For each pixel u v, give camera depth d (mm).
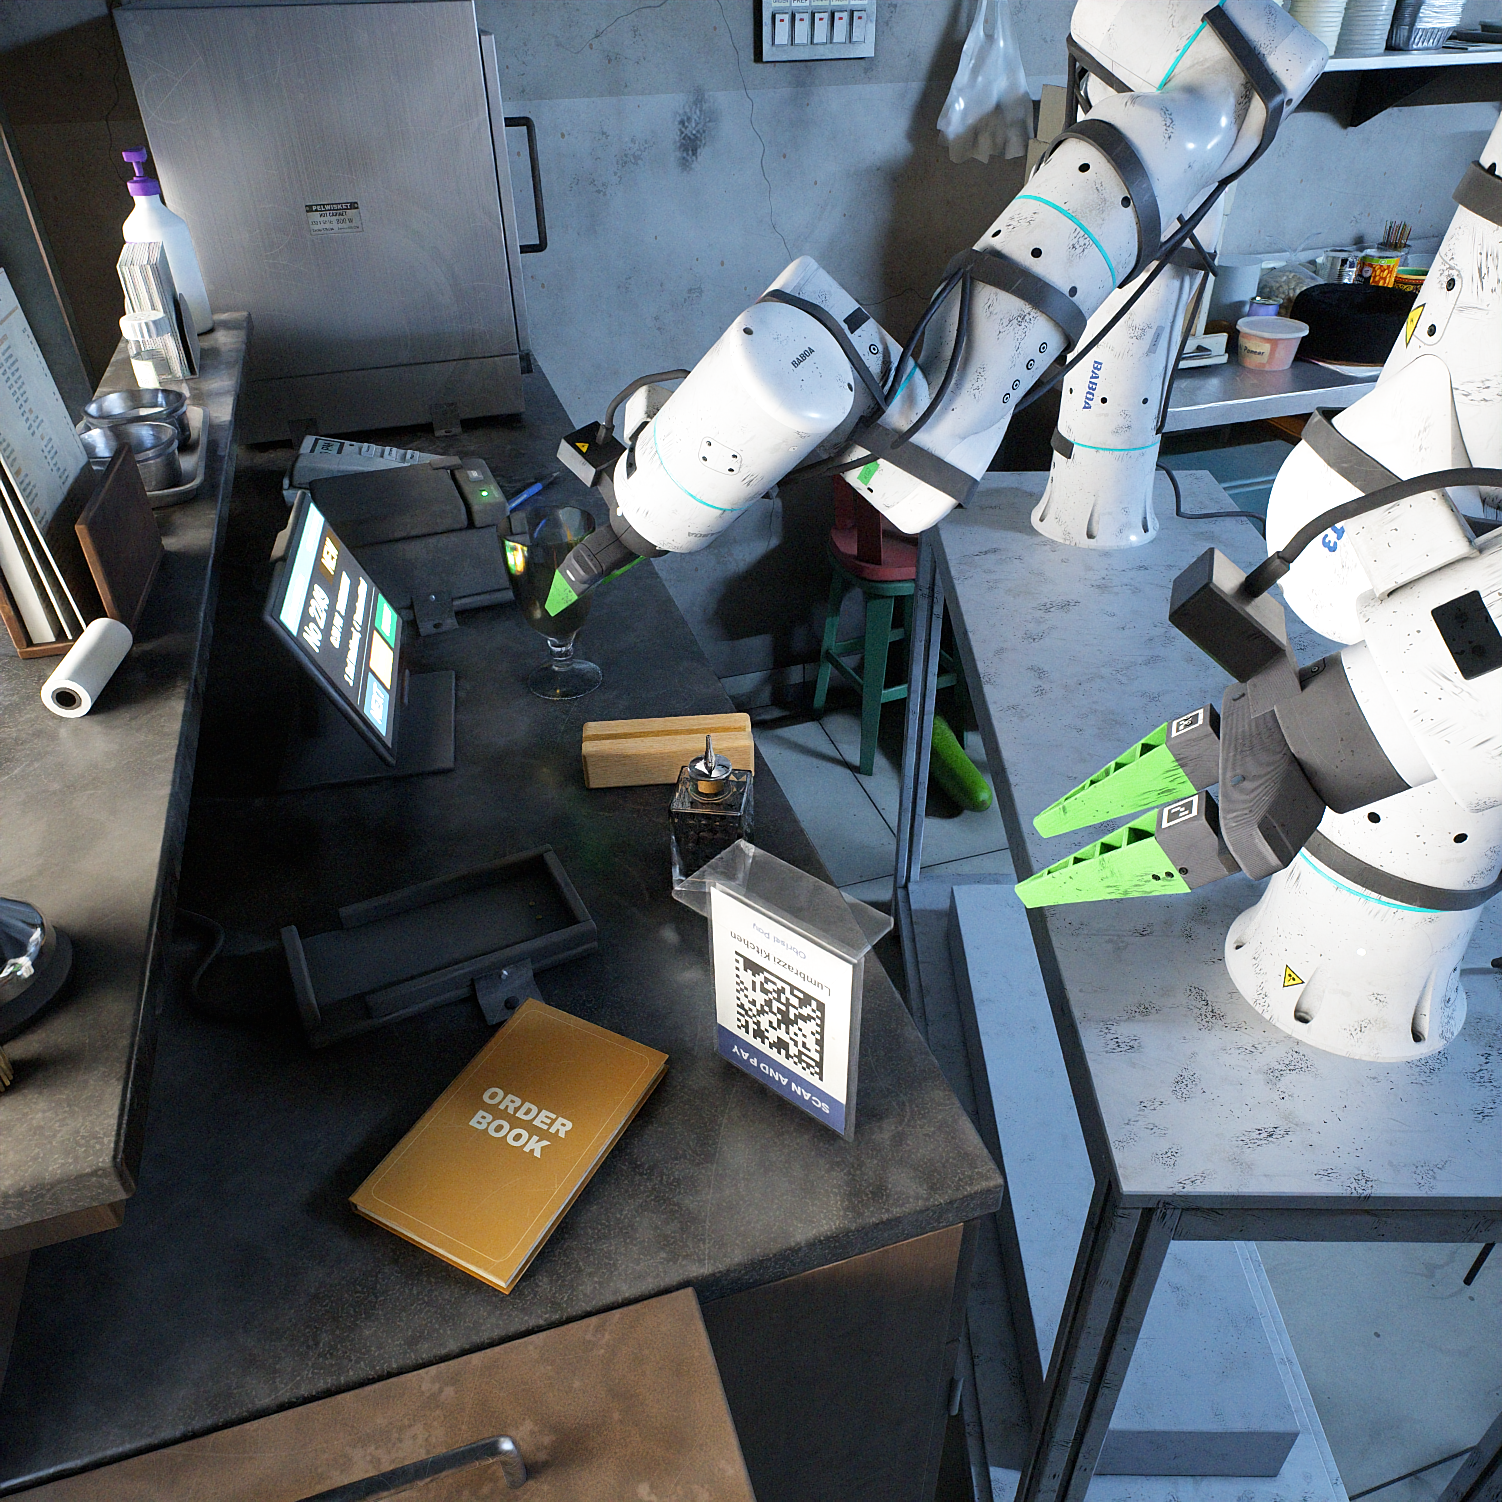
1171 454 2323
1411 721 426
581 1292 619
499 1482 543
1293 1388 1321
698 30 1978
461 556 1212
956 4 2080
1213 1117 741
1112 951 864
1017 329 850
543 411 1800
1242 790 463
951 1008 1799
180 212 1484
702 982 803
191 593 862
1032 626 1275
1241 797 459
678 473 834
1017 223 855
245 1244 645
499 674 1148
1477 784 429
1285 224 2523
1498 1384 1467
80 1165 455
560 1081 718
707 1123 707
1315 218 2538
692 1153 690
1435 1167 709
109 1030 512
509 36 1900
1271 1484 1240
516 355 1709
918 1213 660
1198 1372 1238
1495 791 432
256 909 871
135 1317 611
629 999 791
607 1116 696
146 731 709
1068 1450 884
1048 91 2061
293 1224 655
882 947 2120
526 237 2072
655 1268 630
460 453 1654
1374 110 2375
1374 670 452
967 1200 669
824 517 2568
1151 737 565
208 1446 558
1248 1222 716
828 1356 720
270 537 1425
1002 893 1865
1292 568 632
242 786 1000
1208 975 843
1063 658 1218
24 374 783
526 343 1705
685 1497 537
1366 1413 1440
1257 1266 1455
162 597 857
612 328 2205
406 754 1026
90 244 1879
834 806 2469
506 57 1914
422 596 1218
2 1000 504
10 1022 507
